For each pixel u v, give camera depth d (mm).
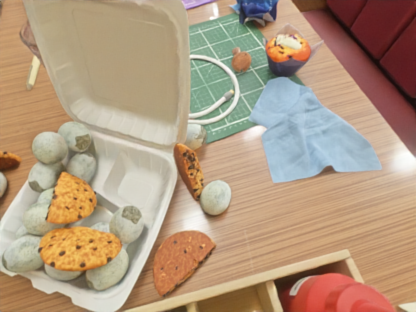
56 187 302
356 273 242
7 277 329
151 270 327
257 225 351
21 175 401
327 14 1015
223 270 325
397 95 802
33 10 288
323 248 333
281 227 348
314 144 406
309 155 398
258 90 466
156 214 333
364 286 180
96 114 394
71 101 377
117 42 314
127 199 373
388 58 812
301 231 345
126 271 324
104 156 406
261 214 358
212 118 439
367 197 365
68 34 327
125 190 380
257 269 324
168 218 360
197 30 557
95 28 311
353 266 245
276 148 407
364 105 445
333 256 250
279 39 439
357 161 392
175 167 362
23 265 277
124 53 321
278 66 447
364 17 865
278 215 356
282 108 434
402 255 326
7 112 465
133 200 372
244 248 337
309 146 403
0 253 309
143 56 315
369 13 845
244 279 243
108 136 392
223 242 341
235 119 436
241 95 462
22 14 615
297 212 358
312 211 358
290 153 397
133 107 376
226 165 397
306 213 356
